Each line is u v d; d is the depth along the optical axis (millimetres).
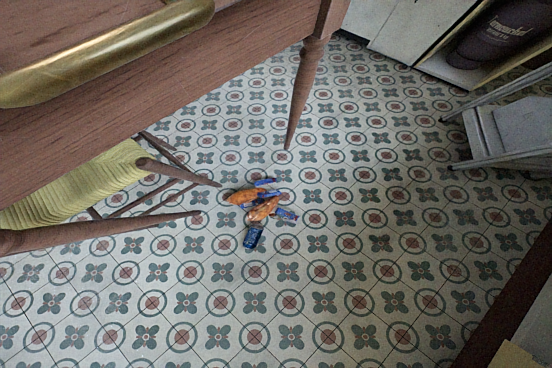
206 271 621
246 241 601
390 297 583
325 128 833
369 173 745
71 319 577
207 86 187
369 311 570
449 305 572
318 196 713
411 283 596
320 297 586
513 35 695
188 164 777
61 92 51
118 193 733
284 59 1012
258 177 748
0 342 558
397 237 650
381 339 543
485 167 745
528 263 596
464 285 591
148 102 158
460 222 665
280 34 195
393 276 605
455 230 655
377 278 603
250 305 582
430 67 903
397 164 758
